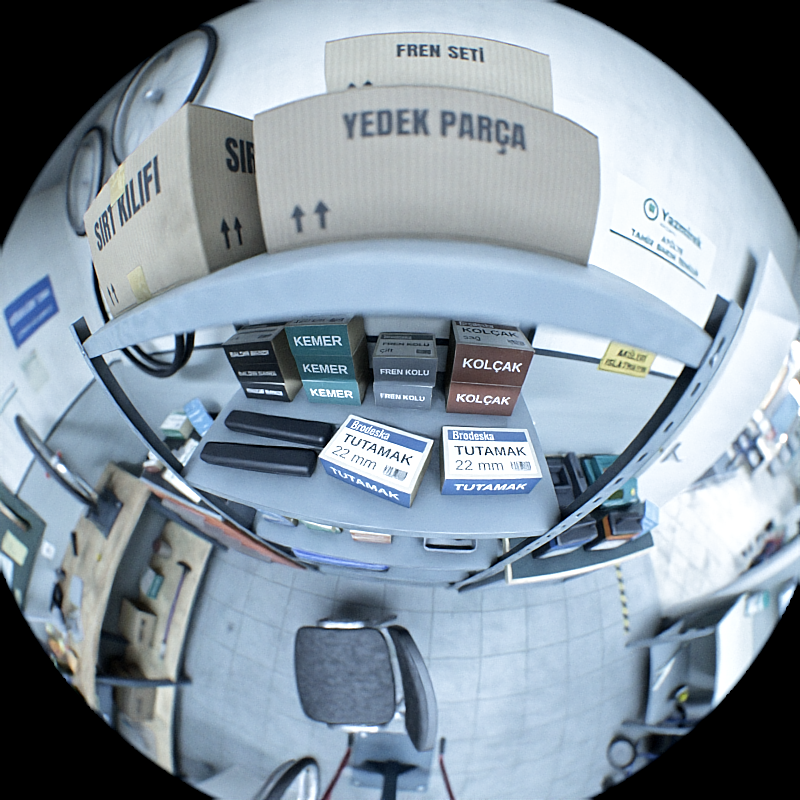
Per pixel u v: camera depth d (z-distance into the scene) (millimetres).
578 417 734
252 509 740
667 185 165
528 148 108
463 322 494
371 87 77
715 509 1010
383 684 529
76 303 391
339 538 665
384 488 361
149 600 666
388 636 971
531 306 105
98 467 644
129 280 147
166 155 62
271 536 649
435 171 136
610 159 200
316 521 375
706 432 530
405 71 74
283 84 148
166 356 712
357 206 160
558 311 104
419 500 391
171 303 113
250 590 1086
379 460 382
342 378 511
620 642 640
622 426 737
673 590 719
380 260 99
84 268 325
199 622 809
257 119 83
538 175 125
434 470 435
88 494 441
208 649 685
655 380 564
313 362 490
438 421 526
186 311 119
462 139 112
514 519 354
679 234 236
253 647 800
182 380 805
